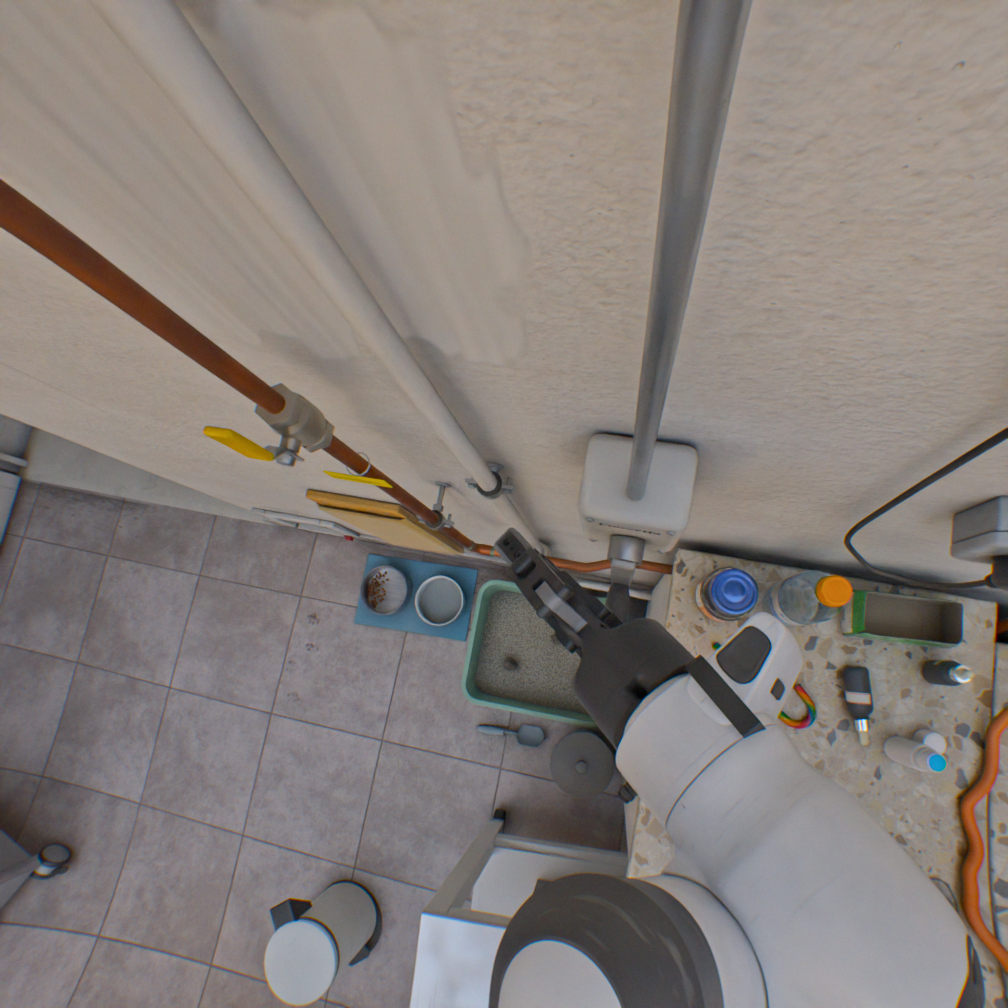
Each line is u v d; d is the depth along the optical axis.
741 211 0.250
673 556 1.119
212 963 1.699
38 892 1.804
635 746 0.362
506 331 0.391
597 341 0.382
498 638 1.733
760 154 0.220
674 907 0.282
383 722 1.773
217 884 1.741
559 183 0.256
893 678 0.860
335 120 0.242
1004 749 0.824
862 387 0.373
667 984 0.245
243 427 0.789
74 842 1.819
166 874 1.765
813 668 0.877
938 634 0.862
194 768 1.817
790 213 0.245
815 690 0.871
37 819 1.848
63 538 2.031
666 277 0.206
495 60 0.203
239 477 1.202
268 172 0.236
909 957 0.265
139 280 0.419
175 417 0.807
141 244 0.369
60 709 1.910
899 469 0.491
